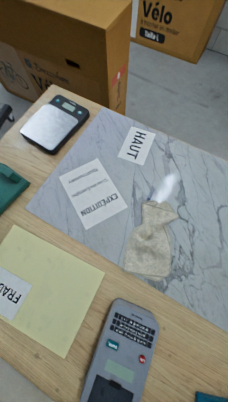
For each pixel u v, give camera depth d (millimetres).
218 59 1909
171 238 417
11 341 357
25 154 499
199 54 1788
